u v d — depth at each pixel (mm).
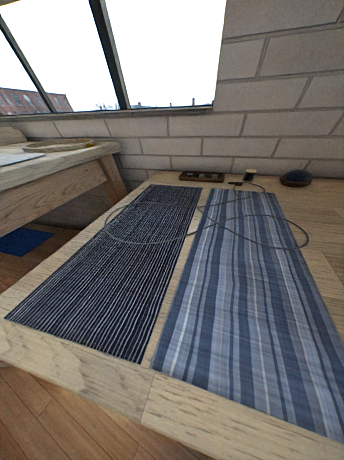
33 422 474
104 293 171
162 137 460
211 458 415
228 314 149
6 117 513
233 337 134
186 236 248
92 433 454
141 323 145
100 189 734
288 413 99
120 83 517
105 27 422
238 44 285
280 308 152
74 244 241
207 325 142
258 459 87
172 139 458
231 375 115
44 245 898
